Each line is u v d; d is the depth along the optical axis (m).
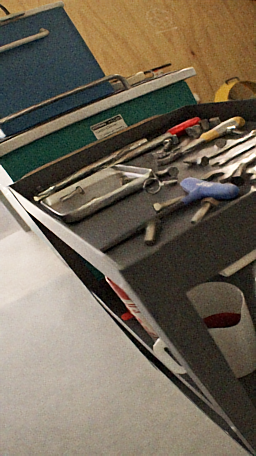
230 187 0.410
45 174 0.757
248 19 3.238
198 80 3.247
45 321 1.705
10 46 0.801
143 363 1.237
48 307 1.810
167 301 0.290
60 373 1.336
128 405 1.085
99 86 0.964
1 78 0.852
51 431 1.077
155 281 0.279
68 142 0.914
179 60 3.103
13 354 1.551
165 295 0.287
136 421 1.015
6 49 0.803
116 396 1.138
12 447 1.052
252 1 3.181
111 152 0.801
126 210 0.507
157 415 1.010
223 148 0.585
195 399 0.887
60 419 1.117
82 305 1.716
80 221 0.535
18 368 1.448
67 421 1.100
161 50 3.002
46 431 1.083
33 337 1.619
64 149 0.915
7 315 1.885
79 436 1.025
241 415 0.403
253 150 0.539
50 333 1.601
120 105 0.937
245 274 0.786
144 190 0.553
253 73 3.470
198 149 0.646
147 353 1.040
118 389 1.164
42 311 1.796
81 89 0.864
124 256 0.390
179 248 0.282
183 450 0.864
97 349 1.393
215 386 0.356
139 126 0.808
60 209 0.616
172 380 0.977
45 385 1.300
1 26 0.799
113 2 2.671
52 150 0.904
